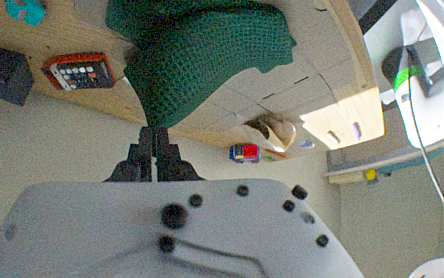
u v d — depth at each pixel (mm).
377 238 1038
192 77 138
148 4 126
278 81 264
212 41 149
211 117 402
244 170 707
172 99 125
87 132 383
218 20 140
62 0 106
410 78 221
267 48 175
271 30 152
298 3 134
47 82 256
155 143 108
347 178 1028
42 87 270
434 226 502
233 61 176
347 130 409
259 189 53
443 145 398
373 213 1181
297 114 357
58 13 121
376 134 409
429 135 185
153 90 121
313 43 180
